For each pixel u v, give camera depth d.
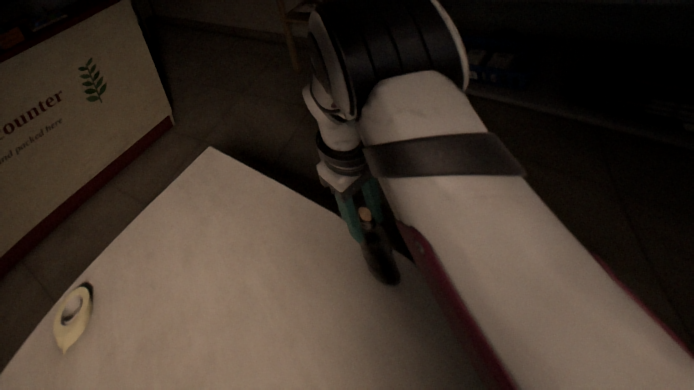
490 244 0.170
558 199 1.456
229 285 0.644
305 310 0.592
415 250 0.192
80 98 1.909
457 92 0.194
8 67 1.688
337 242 0.654
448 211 0.176
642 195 1.477
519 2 1.724
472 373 0.538
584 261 0.171
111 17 1.992
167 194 0.852
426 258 0.183
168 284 0.677
